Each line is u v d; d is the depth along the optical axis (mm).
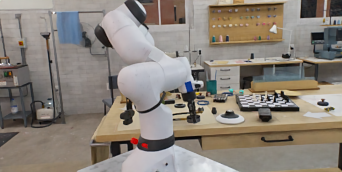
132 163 935
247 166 2934
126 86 860
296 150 3261
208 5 4743
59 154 3393
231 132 1455
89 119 4627
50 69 4388
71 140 3796
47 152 3464
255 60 4661
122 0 4638
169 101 1900
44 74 4777
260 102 1774
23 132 4175
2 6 4579
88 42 4718
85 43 4717
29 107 4864
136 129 1465
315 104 1786
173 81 950
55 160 3244
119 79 876
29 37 4649
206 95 2071
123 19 1006
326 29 4793
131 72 858
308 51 5019
